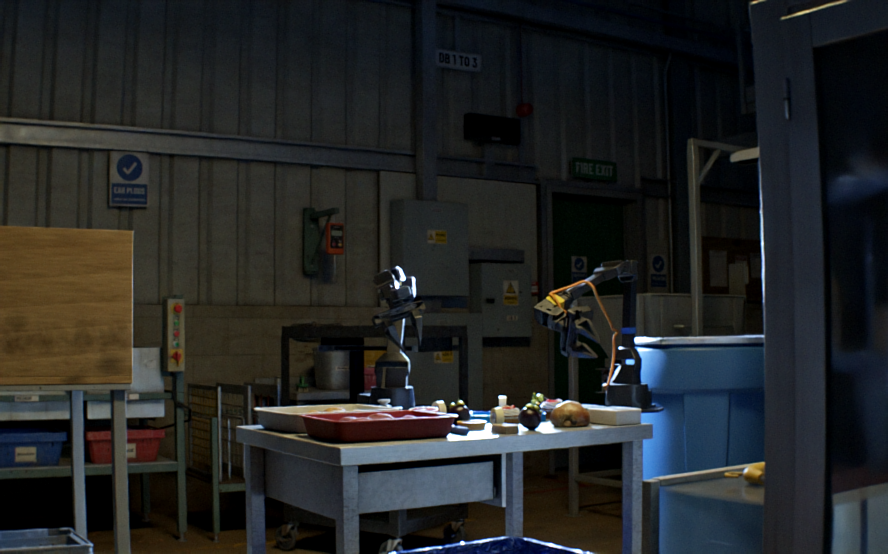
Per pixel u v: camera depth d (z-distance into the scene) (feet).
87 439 15.657
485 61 24.204
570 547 15.867
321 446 7.355
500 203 23.998
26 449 15.188
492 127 23.689
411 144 23.068
